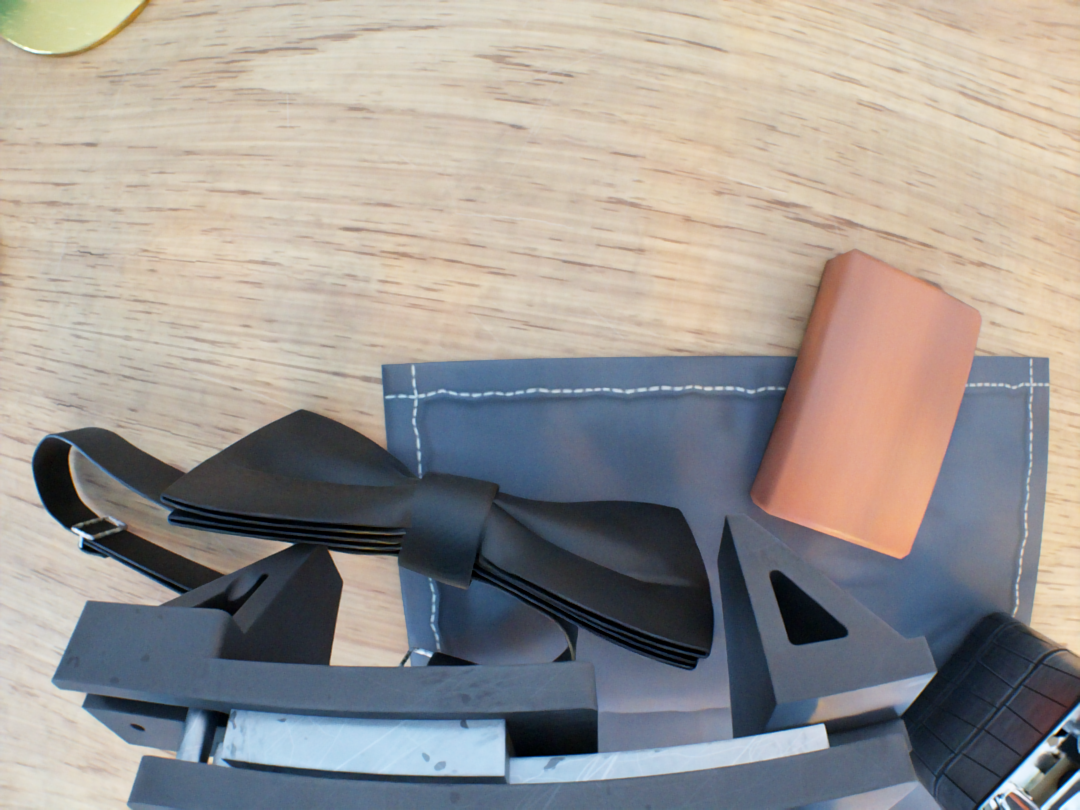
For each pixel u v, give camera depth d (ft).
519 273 0.566
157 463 0.521
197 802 0.220
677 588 0.457
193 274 0.580
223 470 0.448
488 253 0.566
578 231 0.561
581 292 0.564
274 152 0.570
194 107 0.571
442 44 0.557
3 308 0.595
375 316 0.574
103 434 0.540
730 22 0.543
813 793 0.214
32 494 0.604
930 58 0.533
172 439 0.590
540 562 0.431
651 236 0.559
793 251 0.553
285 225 0.573
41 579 0.610
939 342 0.488
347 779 0.251
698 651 0.377
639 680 0.577
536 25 0.552
